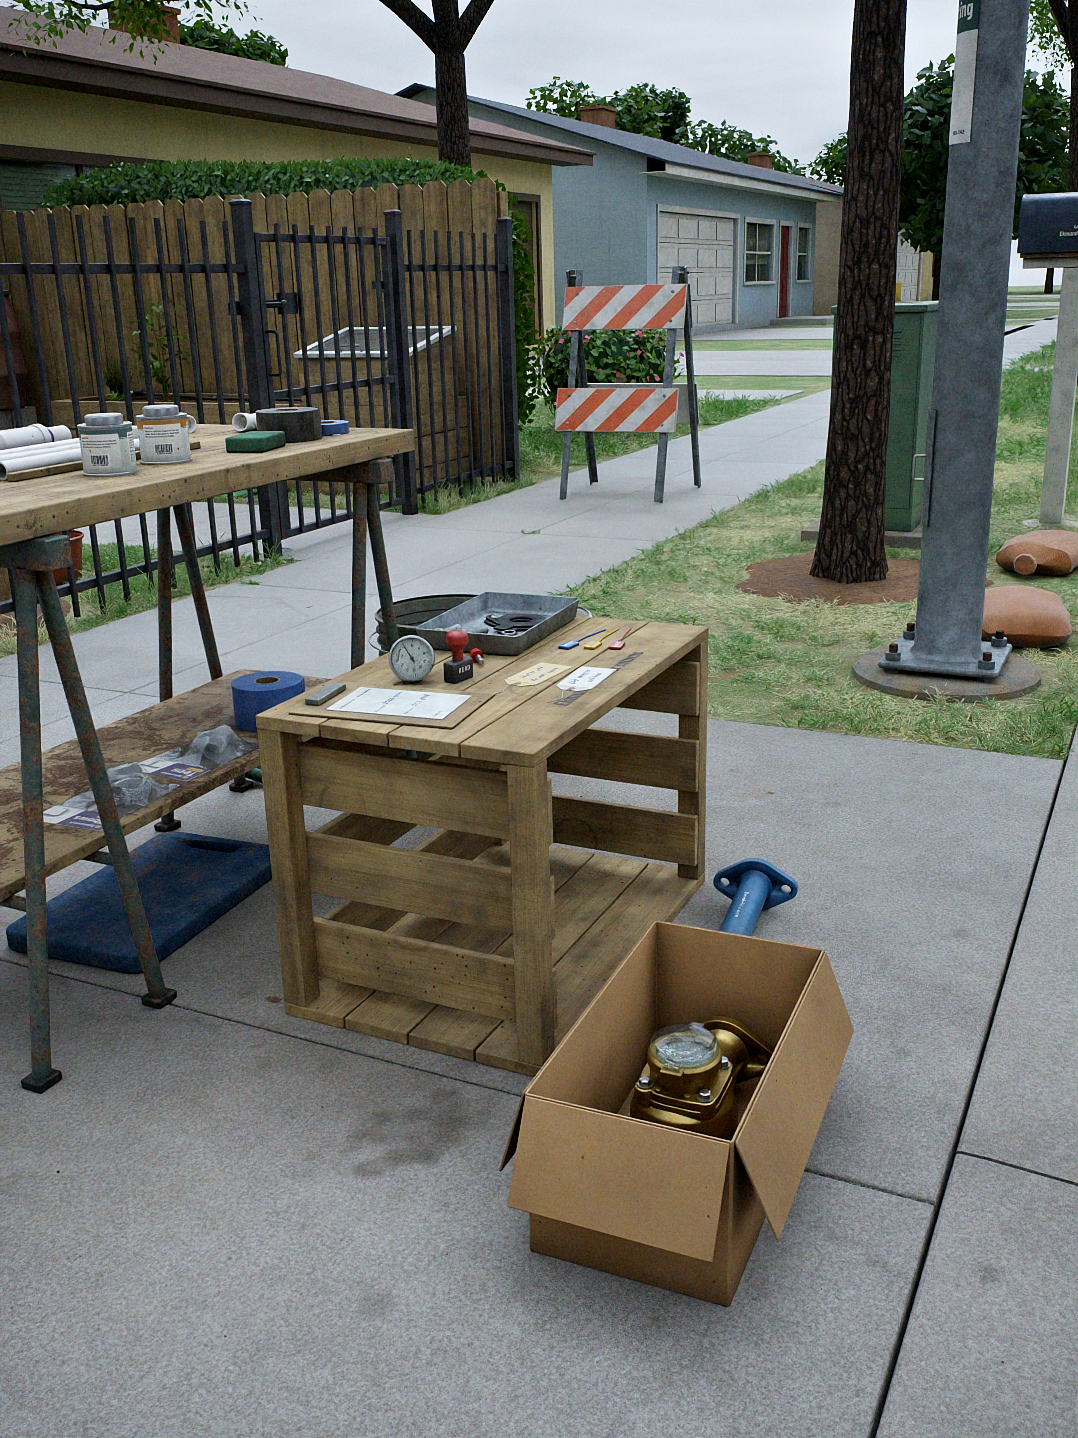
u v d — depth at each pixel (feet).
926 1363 4.156
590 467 22.408
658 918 6.977
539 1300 4.460
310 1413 4.037
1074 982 6.371
